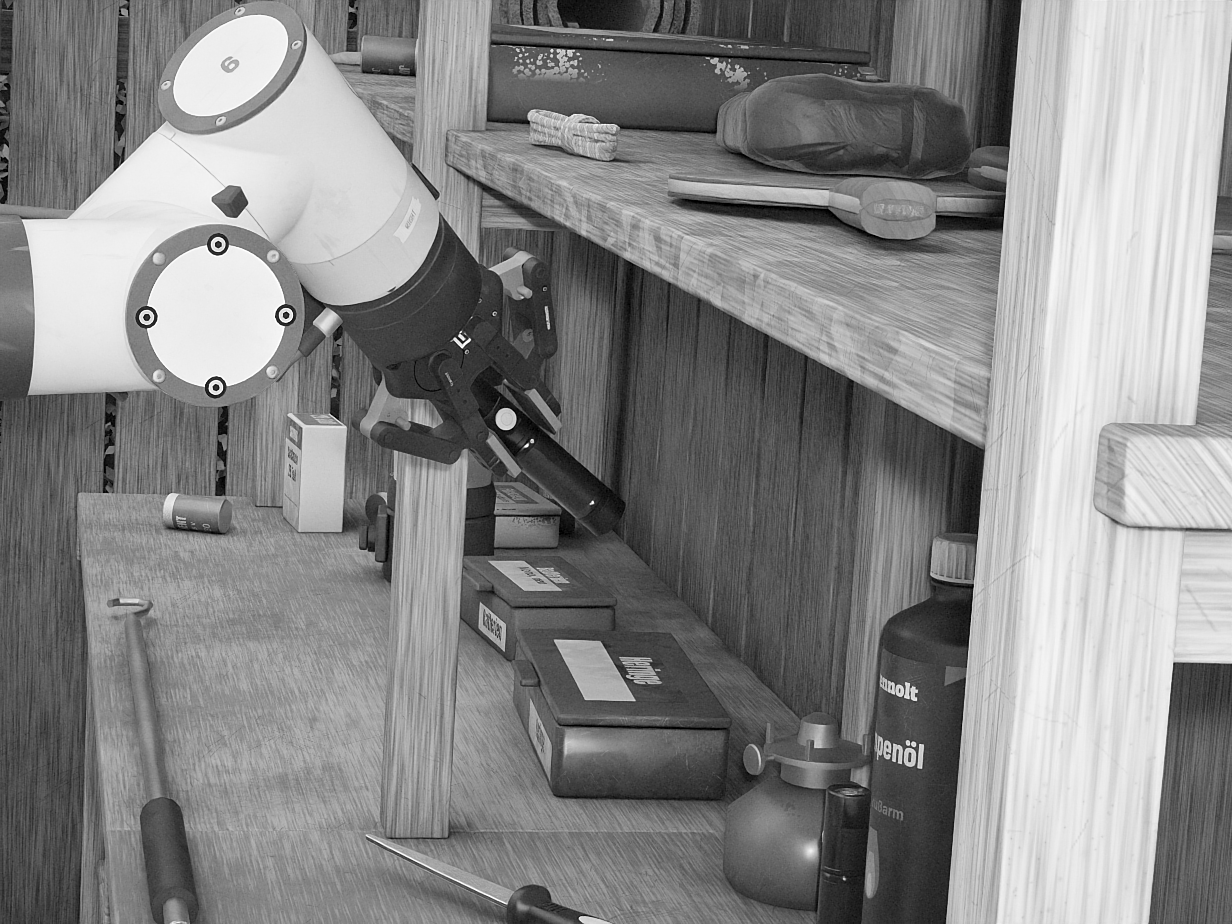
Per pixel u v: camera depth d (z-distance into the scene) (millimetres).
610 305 3009
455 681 1864
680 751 1994
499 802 1971
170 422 3427
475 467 2624
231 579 2623
